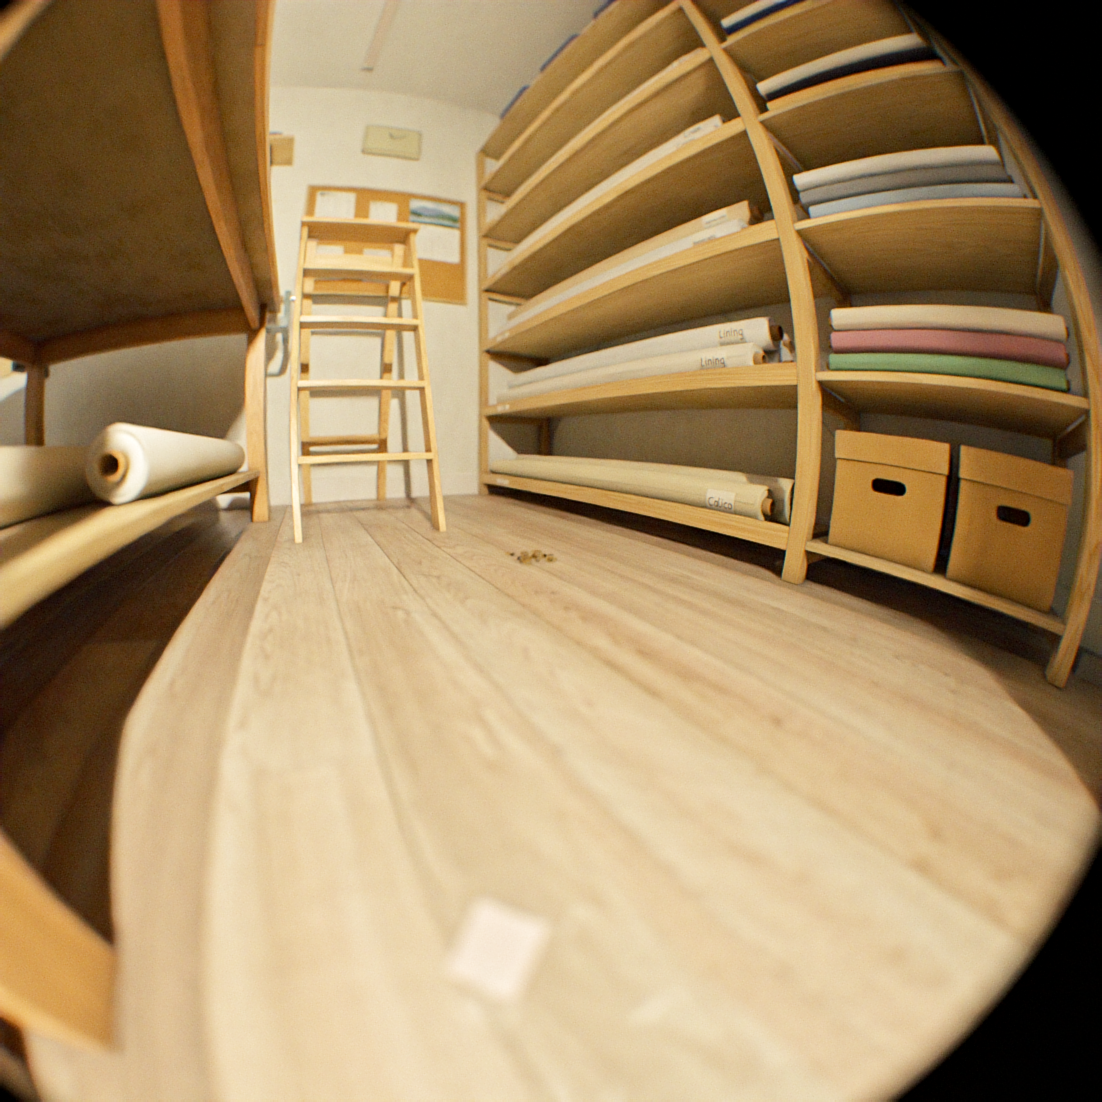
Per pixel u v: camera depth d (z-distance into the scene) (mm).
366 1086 58
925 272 347
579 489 1429
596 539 1128
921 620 434
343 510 1690
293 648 491
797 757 247
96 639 450
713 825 207
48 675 334
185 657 440
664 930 138
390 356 1643
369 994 113
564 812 244
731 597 646
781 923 113
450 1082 64
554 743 323
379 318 1209
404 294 1881
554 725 348
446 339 2034
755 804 214
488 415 2155
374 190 1647
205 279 935
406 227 1254
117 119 213
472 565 873
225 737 309
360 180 1611
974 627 345
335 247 1683
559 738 329
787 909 120
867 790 179
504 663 466
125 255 640
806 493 649
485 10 734
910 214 228
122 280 761
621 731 331
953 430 465
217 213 500
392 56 1096
